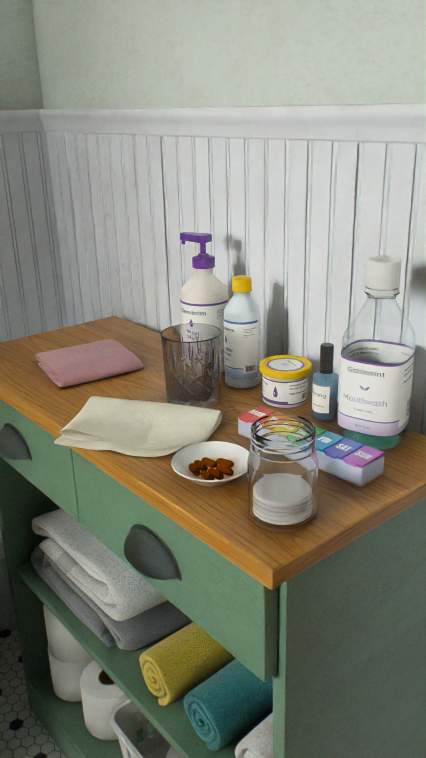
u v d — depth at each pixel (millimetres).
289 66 888
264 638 658
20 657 1597
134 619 1111
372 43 787
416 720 914
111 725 1158
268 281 1013
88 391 988
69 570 1160
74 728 1308
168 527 747
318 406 871
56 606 1217
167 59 1069
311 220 918
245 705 936
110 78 1199
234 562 643
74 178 1374
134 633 1095
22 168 1407
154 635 1114
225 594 691
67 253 1481
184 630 1049
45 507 1328
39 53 1363
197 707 933
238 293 944
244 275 955
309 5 840
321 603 686
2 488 1257
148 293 1273
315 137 873
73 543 1159
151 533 777
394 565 761
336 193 874
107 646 1124
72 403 950
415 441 820
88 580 1123
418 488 728
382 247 842
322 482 738
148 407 889
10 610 1671
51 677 1425
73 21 1242
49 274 1508
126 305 1346
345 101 835
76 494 924
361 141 824
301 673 698
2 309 1461
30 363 1102
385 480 738
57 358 1057
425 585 823
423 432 866
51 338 1217
